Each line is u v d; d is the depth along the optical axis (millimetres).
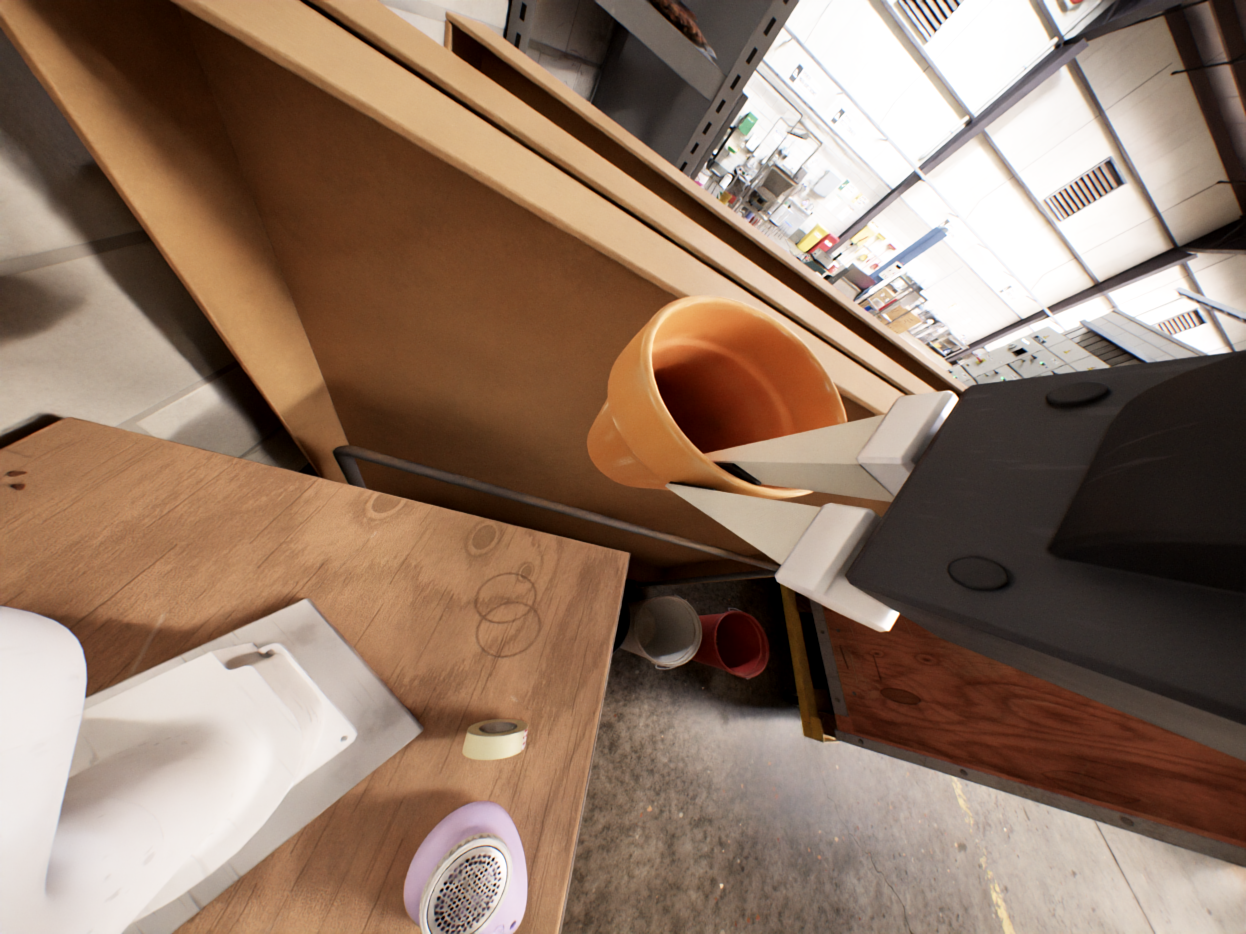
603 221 237
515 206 275
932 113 8794
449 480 570
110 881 111
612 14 559
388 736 285
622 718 1168
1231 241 9732
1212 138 8534
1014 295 12573
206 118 239
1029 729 891
